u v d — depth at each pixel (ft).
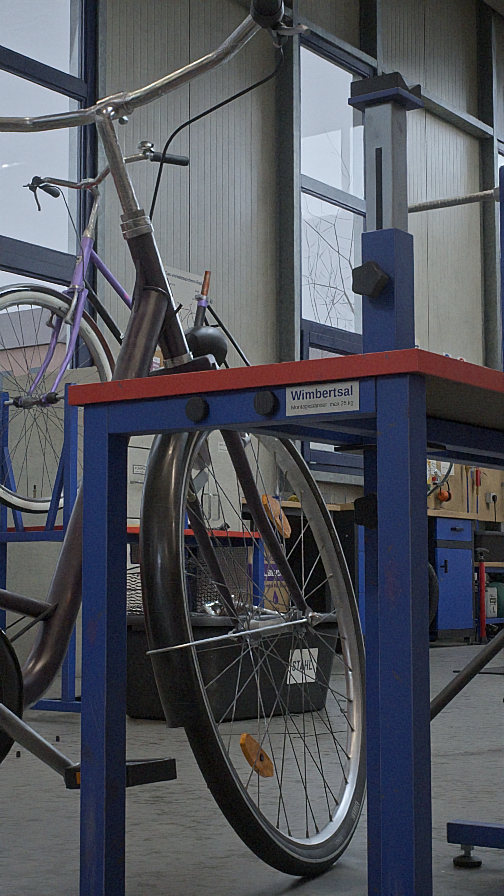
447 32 37.968
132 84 26.942
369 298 4.768
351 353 32.183
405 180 4.840
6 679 5.101
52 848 7.225
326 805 8.617
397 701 3.669
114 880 4.206
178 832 7.685
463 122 37.759
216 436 23.212
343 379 3.836
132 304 6.711
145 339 6.209
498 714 14.664
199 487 6.781
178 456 6.054
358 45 34.030
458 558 31.174
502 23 40.879
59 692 17.866
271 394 3.939
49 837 7.542
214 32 29.214
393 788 3.657
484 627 32.127
